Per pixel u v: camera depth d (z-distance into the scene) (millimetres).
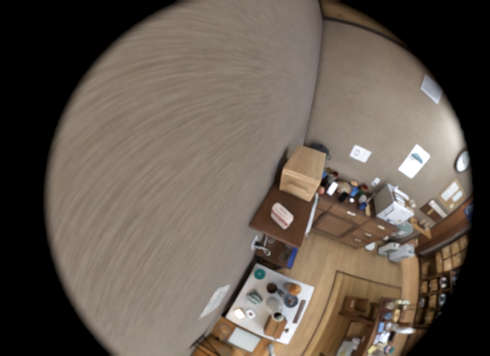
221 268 301
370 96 487
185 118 79
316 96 745
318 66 521
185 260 147
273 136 293
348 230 1283
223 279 355
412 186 692
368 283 1133
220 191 179
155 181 78
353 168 1078
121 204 54
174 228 115
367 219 979
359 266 1328
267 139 265
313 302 1131
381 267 1228
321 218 1384
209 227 184
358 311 815
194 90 70
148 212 79
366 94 496
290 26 85
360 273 1259
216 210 187
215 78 78
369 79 385
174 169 93
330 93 663
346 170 1148
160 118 59
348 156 1018
